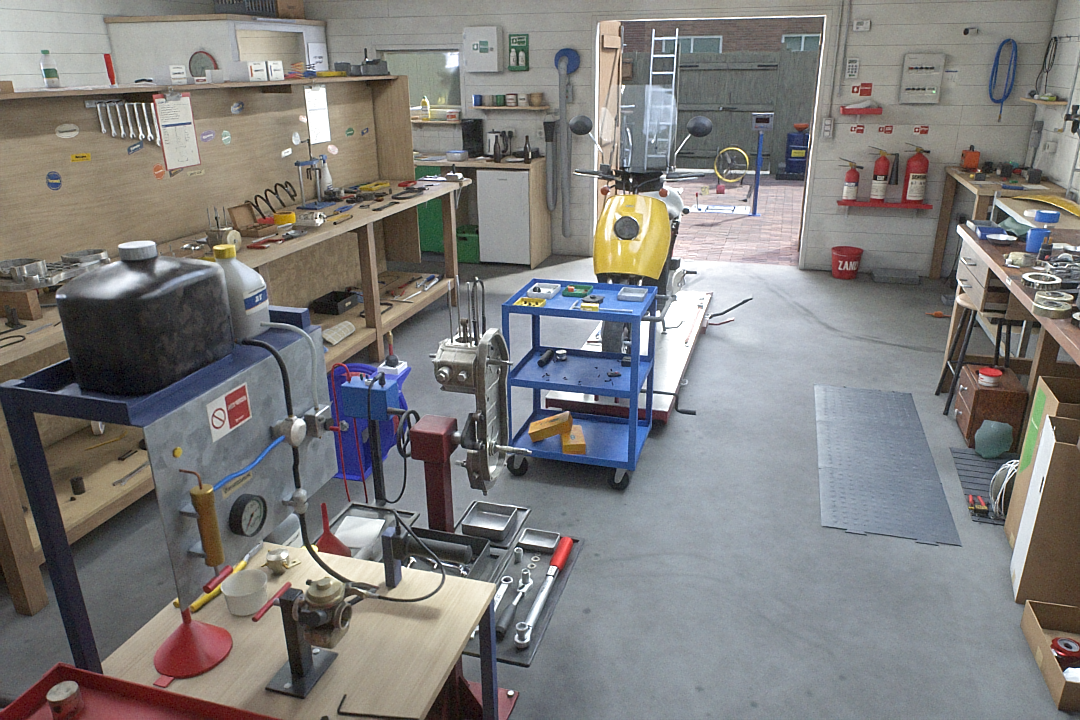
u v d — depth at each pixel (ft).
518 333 17.288
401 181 18.635
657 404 12.312
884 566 9.268
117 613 8.605
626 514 10.378
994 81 19.304
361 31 23.541
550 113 21.983
